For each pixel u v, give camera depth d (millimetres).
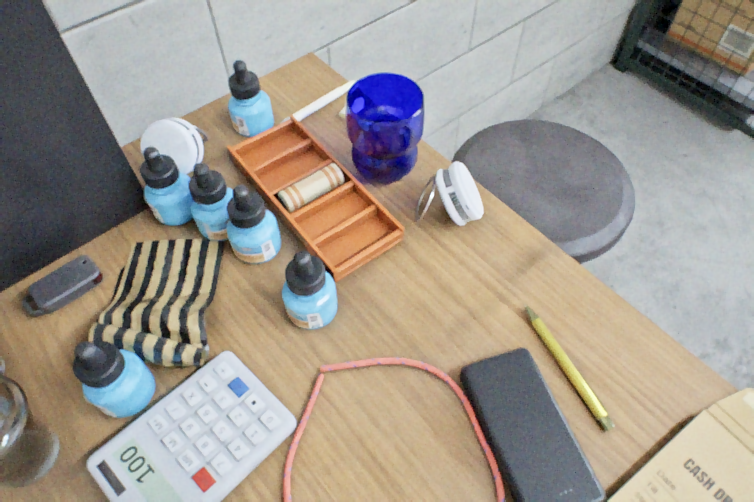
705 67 1728
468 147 1028
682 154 1698
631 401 497
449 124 1495
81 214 571
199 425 472
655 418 489
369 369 516
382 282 569
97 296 562
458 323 542
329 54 1039
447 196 565
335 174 617
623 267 1468
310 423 488
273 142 677
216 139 688
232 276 575
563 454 455
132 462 452
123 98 822
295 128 686
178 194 586
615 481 459
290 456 467
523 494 438
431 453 473
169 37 808
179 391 490
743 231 1532
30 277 576
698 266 1468
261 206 538
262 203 541
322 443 478
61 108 487
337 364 513
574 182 975
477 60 1384
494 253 589
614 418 489
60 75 469
